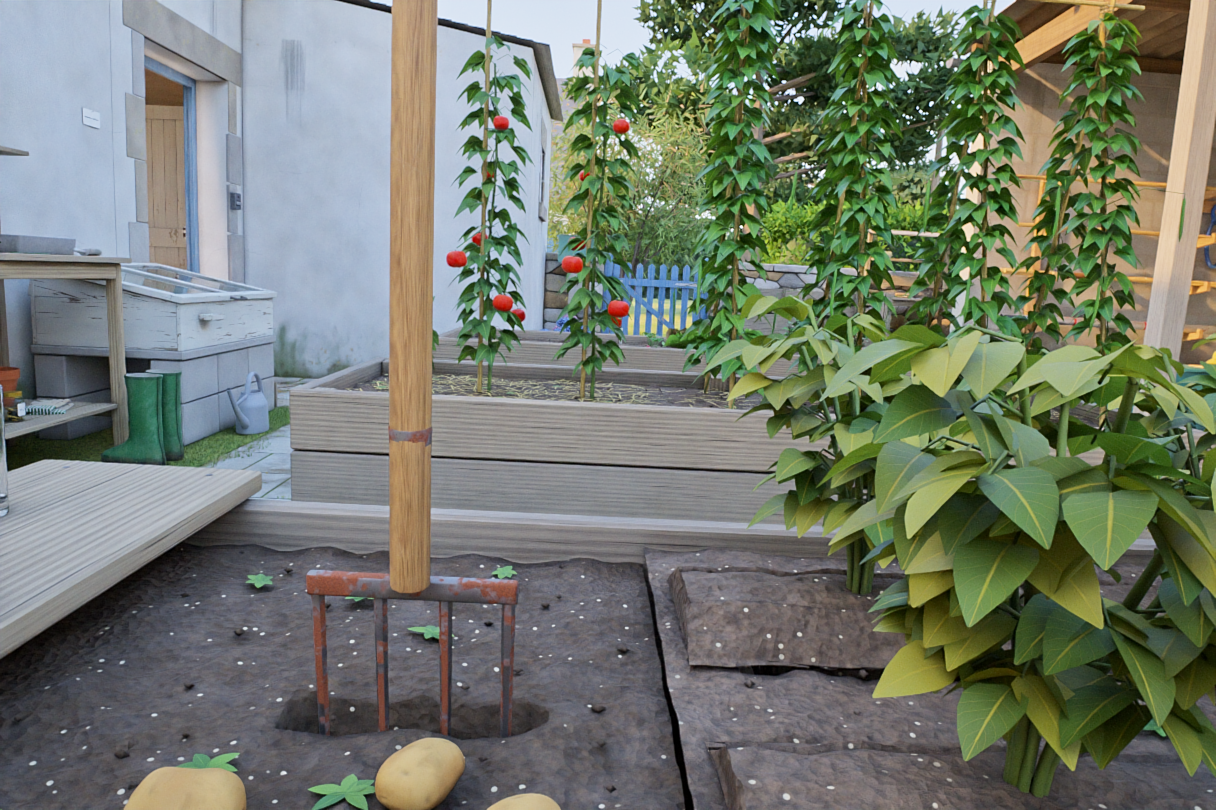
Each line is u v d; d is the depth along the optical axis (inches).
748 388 33.07
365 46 217.40
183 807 19.58
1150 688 14.64
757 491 84.90
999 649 19.59
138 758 23.71
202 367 145.02
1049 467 14.83
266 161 222.53
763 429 83.75
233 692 28.20
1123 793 19.90
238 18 214.04
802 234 385.31
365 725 28.35
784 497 34.60
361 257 227.23
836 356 29.75
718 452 84.15
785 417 33.31
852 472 30.09
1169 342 150.95
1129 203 88.37
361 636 32.55
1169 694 14.62
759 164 90.66
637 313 331.26
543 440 83.86
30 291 135.27
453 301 229.48
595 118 94.23
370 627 33.37
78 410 124.08
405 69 21.96
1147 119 225.00
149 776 20.51
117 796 21.89
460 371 116.61
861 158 89.28
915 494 15.07
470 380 112.25
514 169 94.86
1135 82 223.23
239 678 29.15
